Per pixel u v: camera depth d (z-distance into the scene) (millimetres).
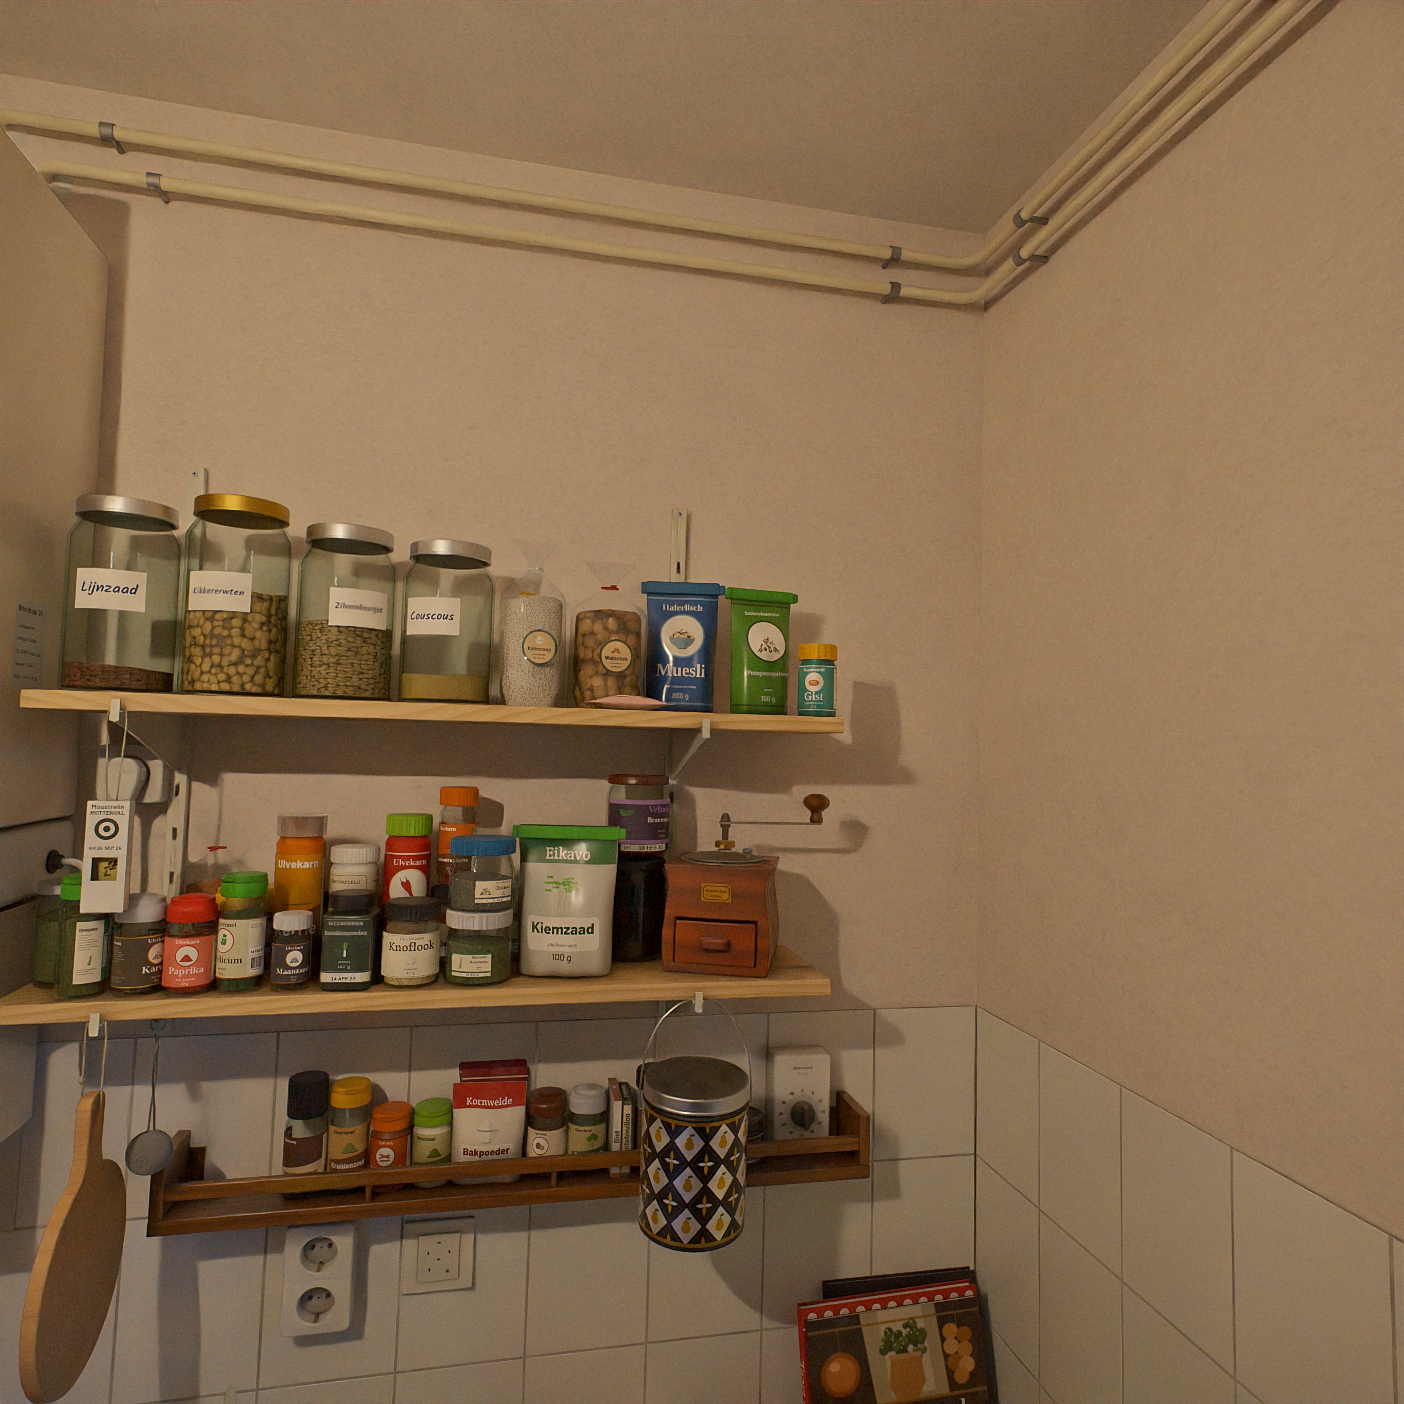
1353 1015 728
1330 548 763
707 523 1231
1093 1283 1018
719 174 1216
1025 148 1150
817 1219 1215
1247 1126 824
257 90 1087
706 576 1227
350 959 935
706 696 1143
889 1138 1241
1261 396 839
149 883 1066
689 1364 1170
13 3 973
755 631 1128
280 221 1133
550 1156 1069
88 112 1093
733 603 1137
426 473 1155
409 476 1151
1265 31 801
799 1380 1199
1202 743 891
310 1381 1076
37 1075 1032
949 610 1300
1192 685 906
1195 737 900
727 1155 942
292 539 1118
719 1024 1199
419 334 1162
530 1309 1132
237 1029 1079
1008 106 1077
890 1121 1243
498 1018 1142
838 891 1245
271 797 1099
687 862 1072
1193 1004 890
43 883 929
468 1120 1074
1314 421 783
